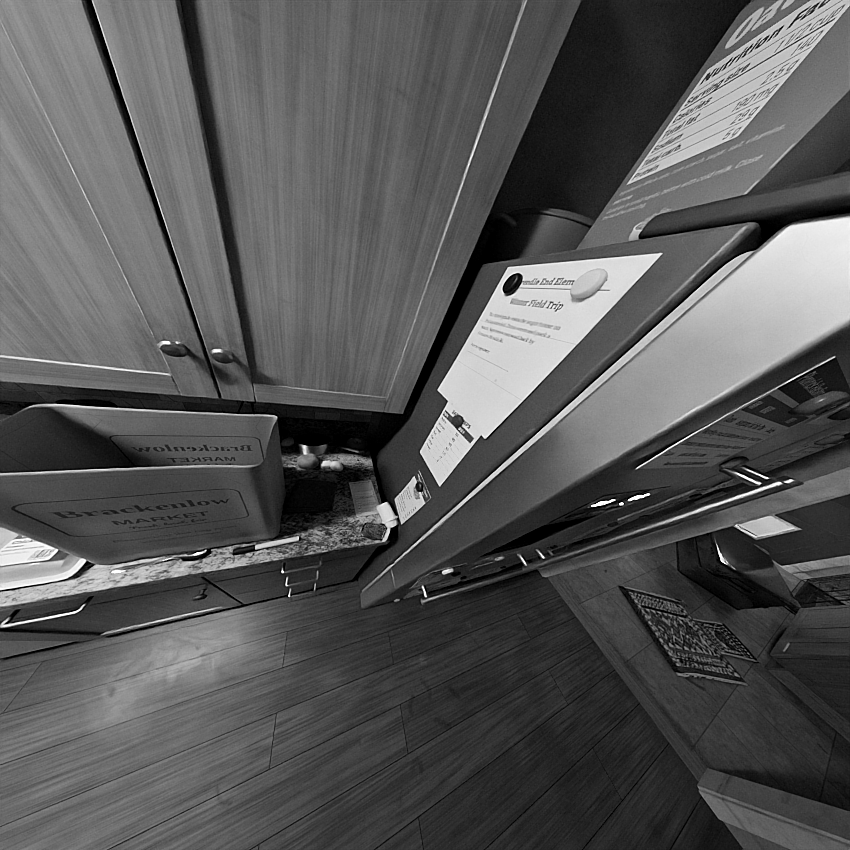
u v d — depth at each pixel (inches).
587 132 19.37
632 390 7.25
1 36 6.82
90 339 12.90
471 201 12.14
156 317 12.68
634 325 7.30
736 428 7.70
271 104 8.72
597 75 17.18
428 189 11.55
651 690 43.17
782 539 90.25
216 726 28.32
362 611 42.48
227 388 16.92
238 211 10.58
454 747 31.54
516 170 20.11
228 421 16.82
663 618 56.65
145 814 23.02
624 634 51.11
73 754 24.68
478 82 9.47
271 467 16.65
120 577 16.58
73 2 6.62
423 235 12.94
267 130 9.13
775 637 60.57
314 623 39.25
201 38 7.52
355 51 8.32
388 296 14.96
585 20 15.29
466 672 38.70
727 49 8.74
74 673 29.04
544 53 9.19
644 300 7.12
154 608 26.42
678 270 6.47
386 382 20.39
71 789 23.16
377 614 42.67
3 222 9.29
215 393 16.99
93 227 9.93
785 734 42.47
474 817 27.39
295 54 8.10
